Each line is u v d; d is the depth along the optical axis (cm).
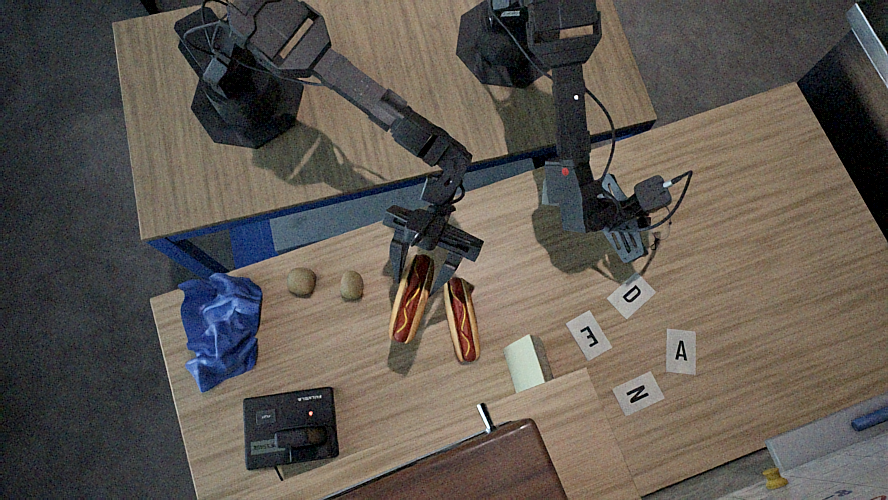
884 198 121.4
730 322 112.3
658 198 97.9
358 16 130.6
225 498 103.4
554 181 98.1
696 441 106.7
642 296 113.1
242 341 108.7
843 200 118.8
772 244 116.3
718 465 105.7
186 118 123.8
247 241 177.7
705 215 117.7
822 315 112.8
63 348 183.9
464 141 123.2
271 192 119.9
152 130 123.1
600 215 98.6
